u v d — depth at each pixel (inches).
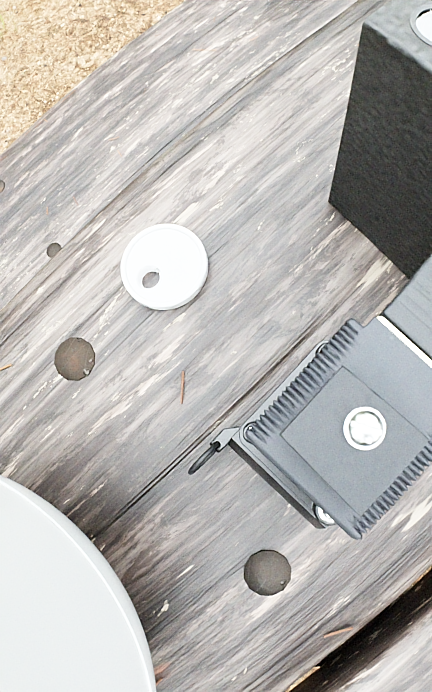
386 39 4.30
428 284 4.52
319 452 3.96
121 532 8.30
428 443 4.20
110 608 5.71
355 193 7.55
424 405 4.25
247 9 24.18
